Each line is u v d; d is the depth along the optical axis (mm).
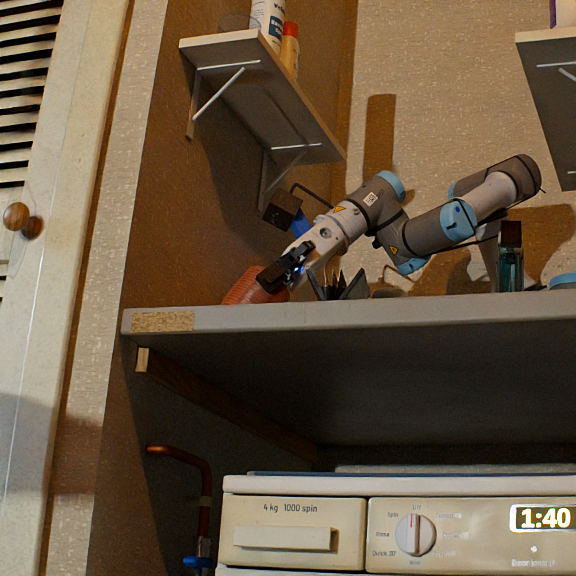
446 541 1136
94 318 1318
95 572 1200
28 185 1429
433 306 1202
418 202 2104
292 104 1674
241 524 1185
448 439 1826
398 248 1688
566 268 1961
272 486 1222
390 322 1209
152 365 1352
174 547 1398
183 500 1438
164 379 1381
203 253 1568
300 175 2001
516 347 1267
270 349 1327
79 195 1372
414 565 1135
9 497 1218
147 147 1420
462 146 2128
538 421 1658
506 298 1181
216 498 1540
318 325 1233
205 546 1405
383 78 2249
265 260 1802
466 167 2106
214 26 1661
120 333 1313
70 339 1316
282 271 1545
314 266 1584
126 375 1319
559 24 1348
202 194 1579
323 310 1238
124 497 1284
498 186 1726
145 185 1407
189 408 1482
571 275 1738
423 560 1134
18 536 1193
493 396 1509
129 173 1396
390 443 1885
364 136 2202
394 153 2165
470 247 2033
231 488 1235
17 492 1218
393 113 2205
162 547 1365
